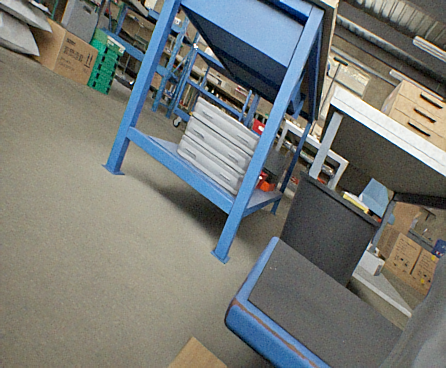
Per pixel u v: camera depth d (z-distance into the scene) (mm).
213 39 1457
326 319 553
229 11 1103
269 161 2389
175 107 4166
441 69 7004
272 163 2383
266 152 1030
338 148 2219
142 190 1212
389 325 795
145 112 3647
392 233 5113
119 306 575
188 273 849
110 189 1030
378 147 1465
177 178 1731
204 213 1451
